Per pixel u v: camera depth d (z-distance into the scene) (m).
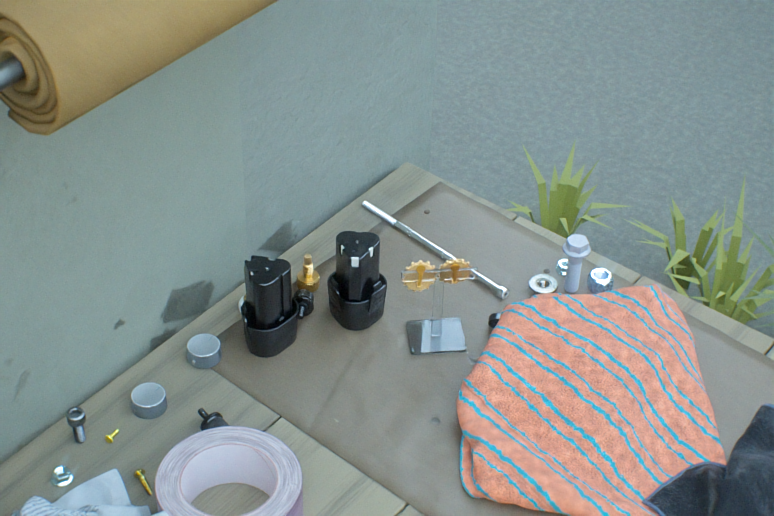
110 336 1.302
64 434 1.260
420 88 1.553
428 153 1.630
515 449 1.216
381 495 1.213
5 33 0.937
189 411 1.283
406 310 1.386
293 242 1.478
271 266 1.298
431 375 1.321
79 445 1.250
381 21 1.435
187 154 1.277
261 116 1.342
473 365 1.331
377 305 1.359
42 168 1.136
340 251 1.329
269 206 1.418
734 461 1.218
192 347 1.322
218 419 1.249
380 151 1.543
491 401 1.255
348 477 1.227
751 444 1.245
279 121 1.369
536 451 1.225
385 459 1.241
